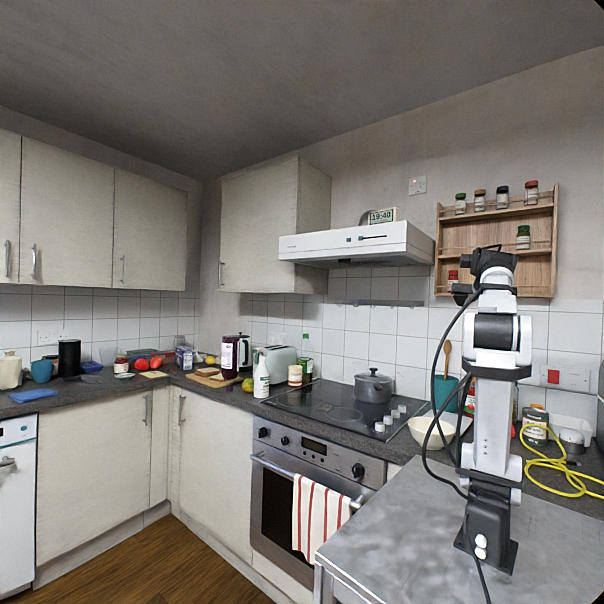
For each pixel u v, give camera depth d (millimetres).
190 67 1278
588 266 1110
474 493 560
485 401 483
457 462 543
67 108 1593
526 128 1227
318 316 1830
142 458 1669
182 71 1303
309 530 1044
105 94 1471
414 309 1485
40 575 1377
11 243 1398
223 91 1420
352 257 1256
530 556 529
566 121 1152
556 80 1171
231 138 1840
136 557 1558
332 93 1409
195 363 2102
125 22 1078
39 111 1628
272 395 1458
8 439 1221
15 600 1288
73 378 1538
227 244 1855
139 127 1750
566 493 737
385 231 1112
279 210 1601
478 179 1329
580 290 1122
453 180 1391
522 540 566
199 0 988
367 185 1653
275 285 1612
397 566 503
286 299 1984
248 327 2198
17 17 1056
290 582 1217
